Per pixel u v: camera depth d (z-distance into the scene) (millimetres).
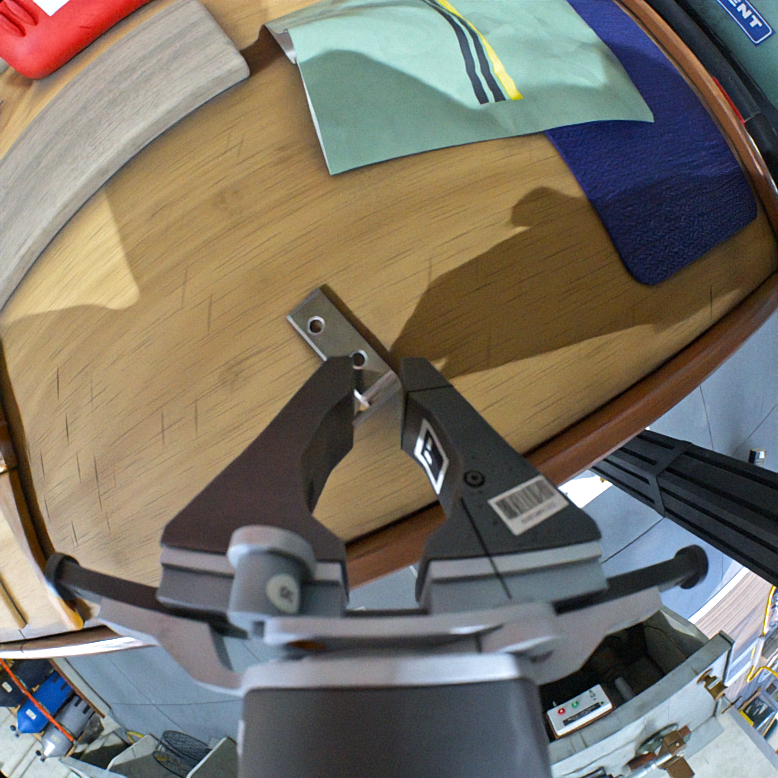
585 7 134
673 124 144
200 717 1230
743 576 1225
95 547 163
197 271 151
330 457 118
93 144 124
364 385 155
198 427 157
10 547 163
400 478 161
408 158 148
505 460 94
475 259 153
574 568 70
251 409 157
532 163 149
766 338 1108
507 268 154
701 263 155
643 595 66
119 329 152
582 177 148
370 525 163
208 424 157
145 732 1265
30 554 150
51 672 1115
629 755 624
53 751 597
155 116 126
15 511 147
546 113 142
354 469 160
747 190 148
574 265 154
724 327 149
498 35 136
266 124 145
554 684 1232
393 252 152
